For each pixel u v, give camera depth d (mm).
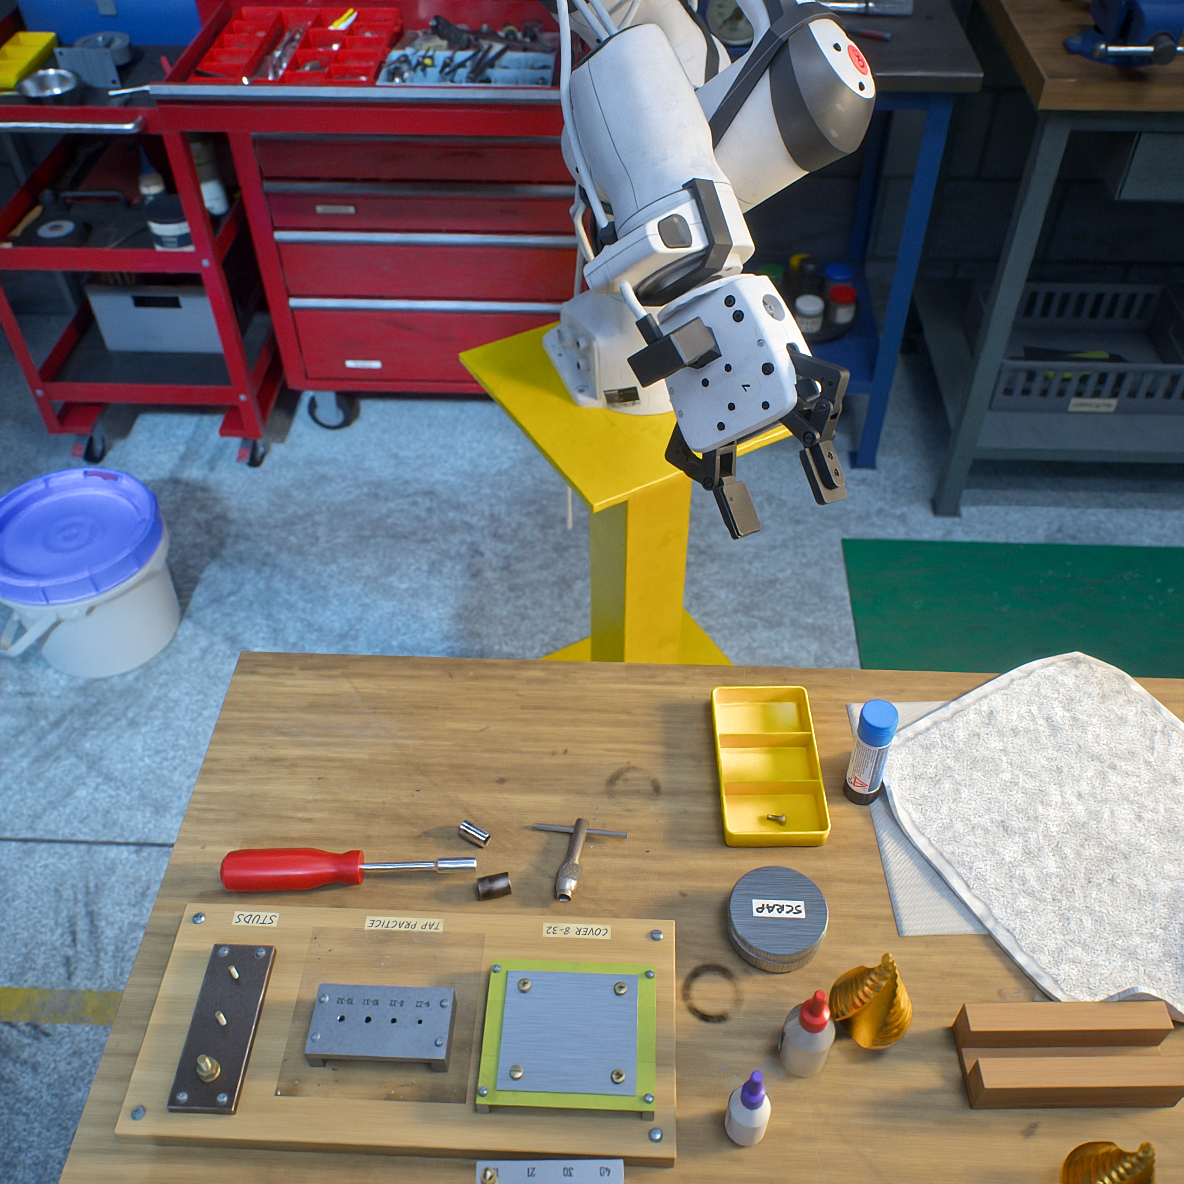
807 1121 690
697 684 927
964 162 2532
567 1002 707
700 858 816
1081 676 925
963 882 794
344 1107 680
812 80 782
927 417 2607
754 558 2289
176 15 2143
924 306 2600
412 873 808
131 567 1943
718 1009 739
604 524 1555
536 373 1420
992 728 889
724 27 1879
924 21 2010
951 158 2481
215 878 806
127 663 2075
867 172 2512
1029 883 796
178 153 1944
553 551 2306
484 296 2263
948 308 2593
